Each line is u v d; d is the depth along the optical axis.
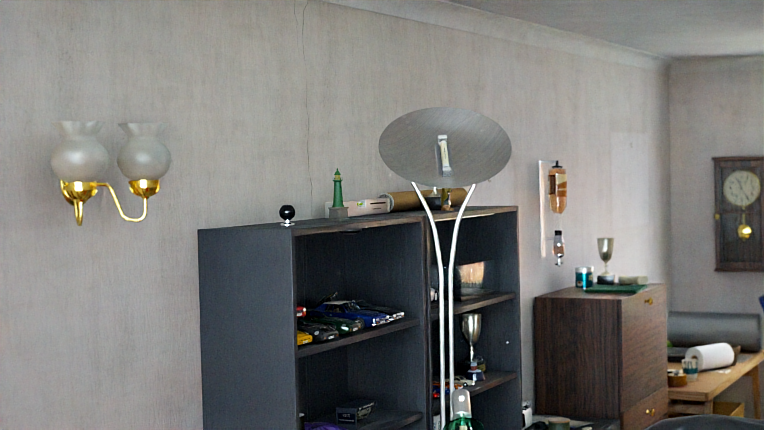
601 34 6.082
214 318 3.421
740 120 7.673
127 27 3.177
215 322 3.421
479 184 5.175
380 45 4.401
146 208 3.060
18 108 2.835
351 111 4.212
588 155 6.434
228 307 3.401
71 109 2.991
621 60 6.924
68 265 2.978
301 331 3.492
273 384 3.352
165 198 3.311
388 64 4.455
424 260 4.029
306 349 3.401
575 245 6.246
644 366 5.831
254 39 3.692
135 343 3.198
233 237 3.386
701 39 6.456
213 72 3.507
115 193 3.132
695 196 7.805
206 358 3.437
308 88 3.964
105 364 3.094
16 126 2.829
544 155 5.860
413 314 4.037
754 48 7.059
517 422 4.780
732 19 5.562
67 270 2.975
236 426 3.406
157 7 3.286
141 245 3.221
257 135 3.704
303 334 3.427
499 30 5.345
